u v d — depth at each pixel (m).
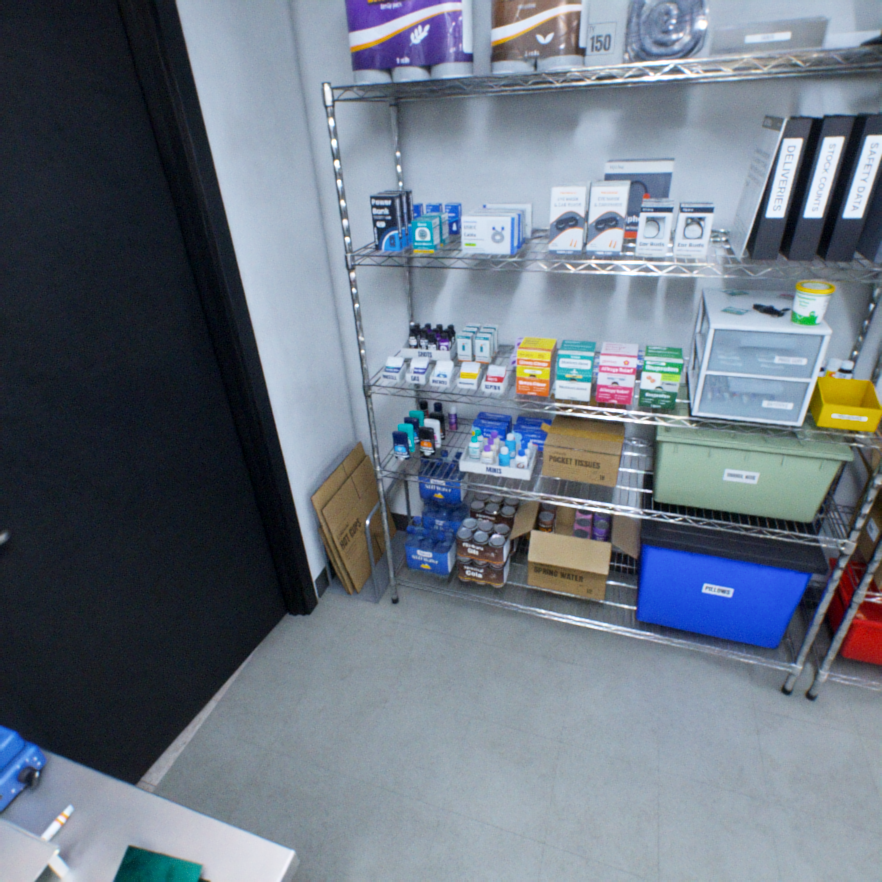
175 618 1.767
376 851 1.559
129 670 1.641
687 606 1.912
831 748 1.743
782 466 1.556
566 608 2.280
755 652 2.056
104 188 1.327
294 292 1.955
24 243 1.194
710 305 1.529
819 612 1.702
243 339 1.701
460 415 2.312
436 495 2.299
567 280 1.894
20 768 0.858
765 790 1.647
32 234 1.205
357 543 2.414
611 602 2.105
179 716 1.859
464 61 1.350
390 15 1.333
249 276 1.718
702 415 1.529
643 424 2.069
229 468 1.866
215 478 1.817
